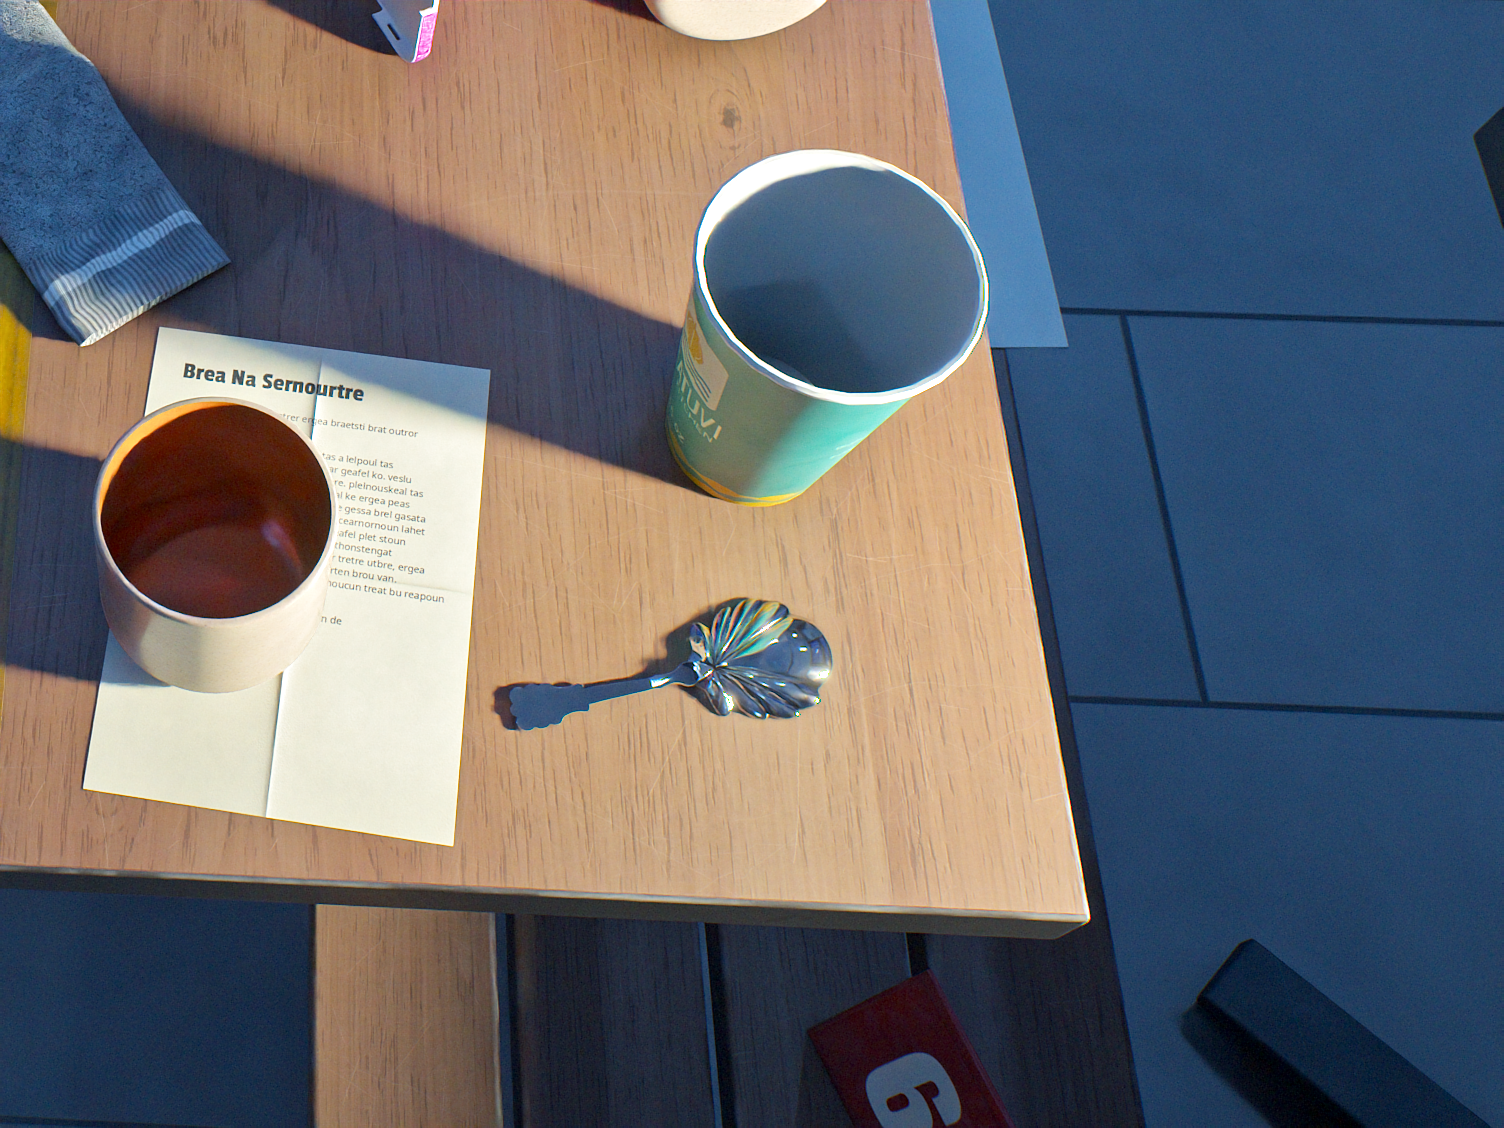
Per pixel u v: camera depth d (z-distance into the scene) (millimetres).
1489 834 1375
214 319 790
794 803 693
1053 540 1486
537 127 827
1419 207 1609
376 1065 909
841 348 736
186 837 694
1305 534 1481
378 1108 900
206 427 704
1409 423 1521
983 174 1118
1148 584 1467
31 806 701
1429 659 1434
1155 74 1677
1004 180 1116
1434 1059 1308
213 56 850
